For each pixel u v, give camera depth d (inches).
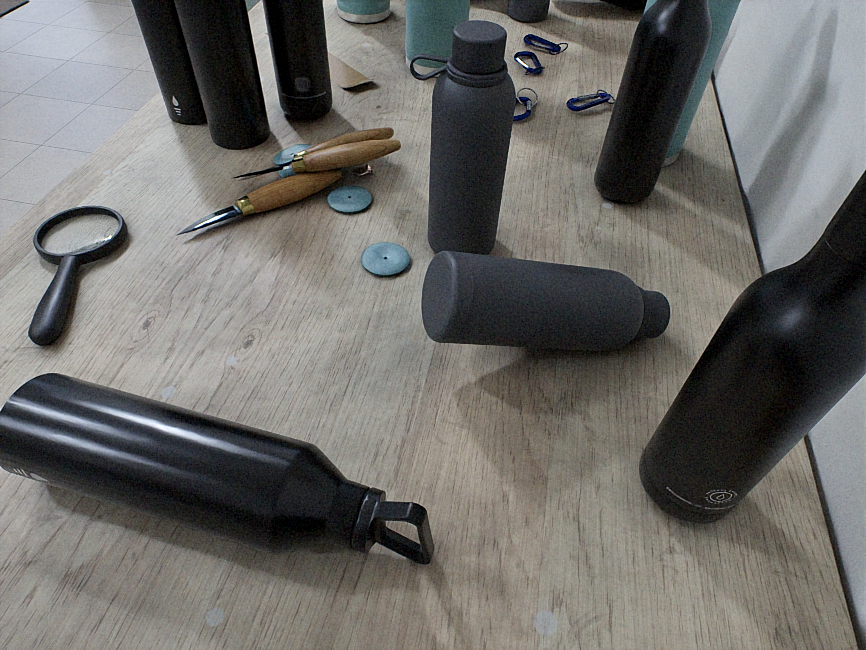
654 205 26.50
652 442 16.16
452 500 16.64
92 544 15.43
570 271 18.41
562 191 26.96
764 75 28.72
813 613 14.96
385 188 26.58
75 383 15.72
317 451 15.00
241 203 24.30
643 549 15.90
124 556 15.25
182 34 26.47
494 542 15.87
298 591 14.84
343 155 25.06
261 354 19.90
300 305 21.50
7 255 22.69
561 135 30.29
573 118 31.52
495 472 17.28
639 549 15.90
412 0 31.49
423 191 26.54
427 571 15.29
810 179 22.31
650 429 18.49
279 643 14.03
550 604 14.86
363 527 13.90
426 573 15.26
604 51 37.45
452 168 20.18
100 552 15.30
